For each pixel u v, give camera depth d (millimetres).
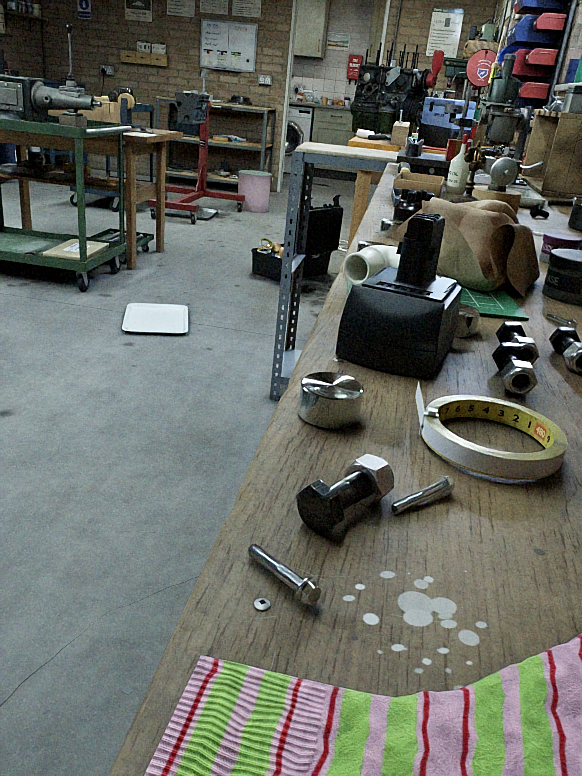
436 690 230
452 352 543
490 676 231
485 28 4949
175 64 6838
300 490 335
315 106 8341
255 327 3165
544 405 463
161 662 230
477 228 711
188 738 197
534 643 255
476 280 690
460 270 706
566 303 719
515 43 3092
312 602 258
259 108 6445
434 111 3203
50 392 2338
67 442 2042
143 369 2595
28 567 1525
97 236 4143
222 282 3808
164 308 3274
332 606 262
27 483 1825
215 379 2575
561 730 211
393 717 209
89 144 3584
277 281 3940
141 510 1764
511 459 355
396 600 269
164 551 1622
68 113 3184
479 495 348
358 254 665
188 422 2235
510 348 500
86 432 2109
